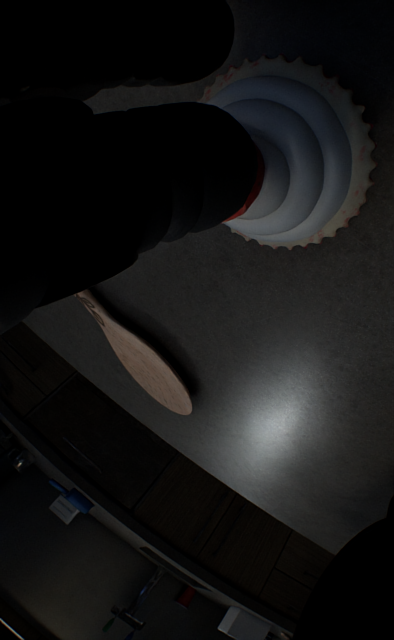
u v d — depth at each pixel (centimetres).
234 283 19.2
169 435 36.3
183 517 118.2
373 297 14.8
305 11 9.2
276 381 21.8
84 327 32.8
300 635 17.5
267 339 20.2
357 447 21.0
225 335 22.1
